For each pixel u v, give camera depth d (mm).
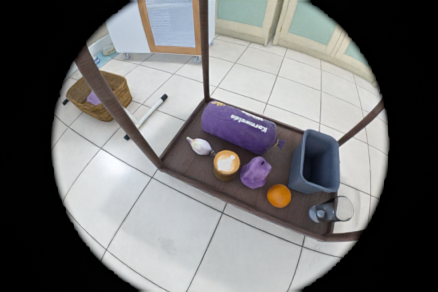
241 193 517
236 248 529
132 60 1159
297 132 662
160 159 548
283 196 446
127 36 948
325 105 962
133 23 863
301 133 656
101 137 755
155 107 852
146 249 509
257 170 448
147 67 1102
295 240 545
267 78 1078
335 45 1123
